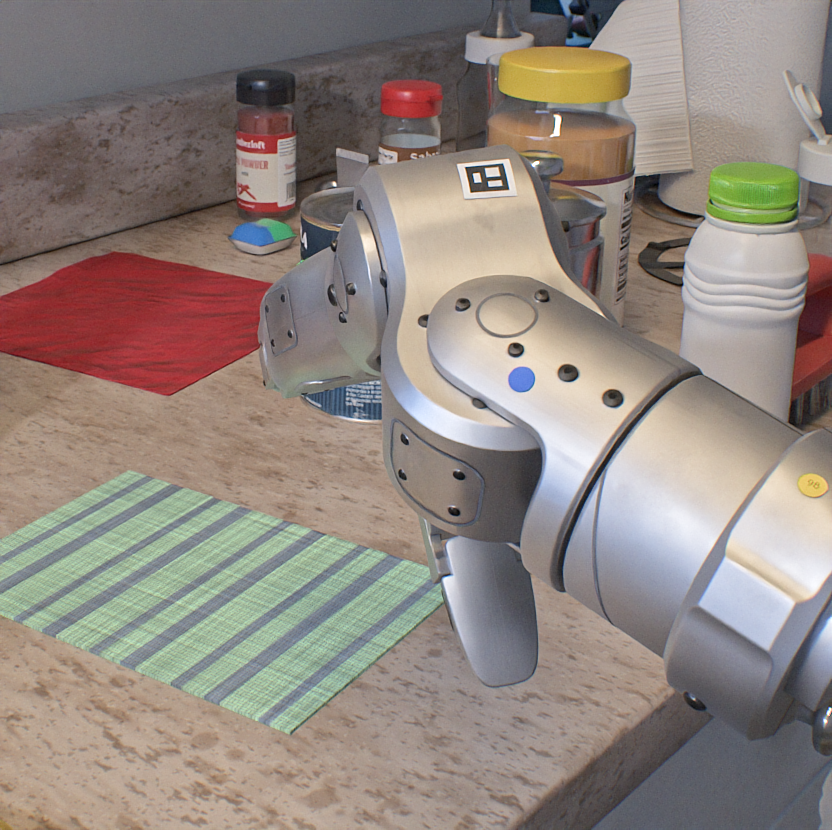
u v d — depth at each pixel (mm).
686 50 1206
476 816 531
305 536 719
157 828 523
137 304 1027
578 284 366
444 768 556
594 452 323
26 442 819
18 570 686
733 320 691
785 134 1197
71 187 1136
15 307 1018
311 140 1330
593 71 853
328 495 763
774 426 326
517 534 358
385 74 1388
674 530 313
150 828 523
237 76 1192
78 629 640
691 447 318
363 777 550
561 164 802
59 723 579
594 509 322
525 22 1554
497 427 335
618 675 614
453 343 343
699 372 346
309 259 461
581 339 339
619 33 1237
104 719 582
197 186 1236
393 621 648
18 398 876
